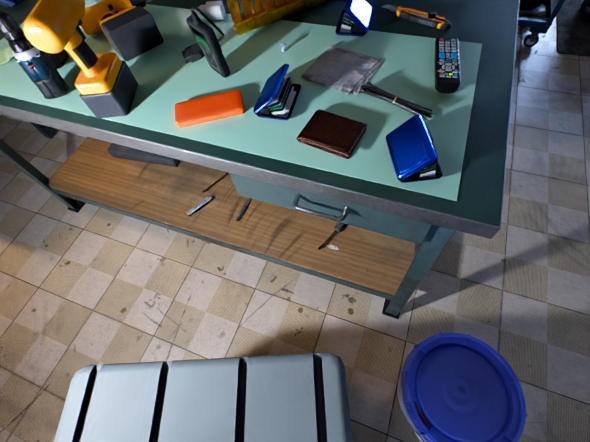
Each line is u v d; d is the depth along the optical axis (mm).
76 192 1436
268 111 679
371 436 1059
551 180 1481
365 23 793
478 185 568
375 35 812
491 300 1240
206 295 1350
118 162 1506
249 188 770
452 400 888
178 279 1397
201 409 635
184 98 754
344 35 815
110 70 693
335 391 630
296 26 863
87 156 1543
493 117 644
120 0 901
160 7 978
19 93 821
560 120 1653
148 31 834
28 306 1395
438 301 1255
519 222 1391
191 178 1419
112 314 1344
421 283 1296
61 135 1928
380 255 1162
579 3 2120
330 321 1253
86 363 1254
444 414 872
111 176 1466
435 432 837
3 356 1296
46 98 783
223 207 1327
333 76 740
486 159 594
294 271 1369
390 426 1068
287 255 1194
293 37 839
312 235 1226
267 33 858
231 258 1425
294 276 1358
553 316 1192
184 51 817
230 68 796
